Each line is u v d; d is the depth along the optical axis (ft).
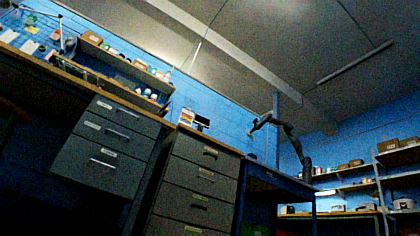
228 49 9.093
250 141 7.779
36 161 3.931
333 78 9.829
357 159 9.888
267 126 8.652
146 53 6.670
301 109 11.170
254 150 7.714
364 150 10.395
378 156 8.215
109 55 5.357
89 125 2.812
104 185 2.631
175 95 6.669
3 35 4.272
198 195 3.680
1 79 3.337
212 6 8.035
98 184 2.594
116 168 2.802
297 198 6.245
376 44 7.643
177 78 6.992
